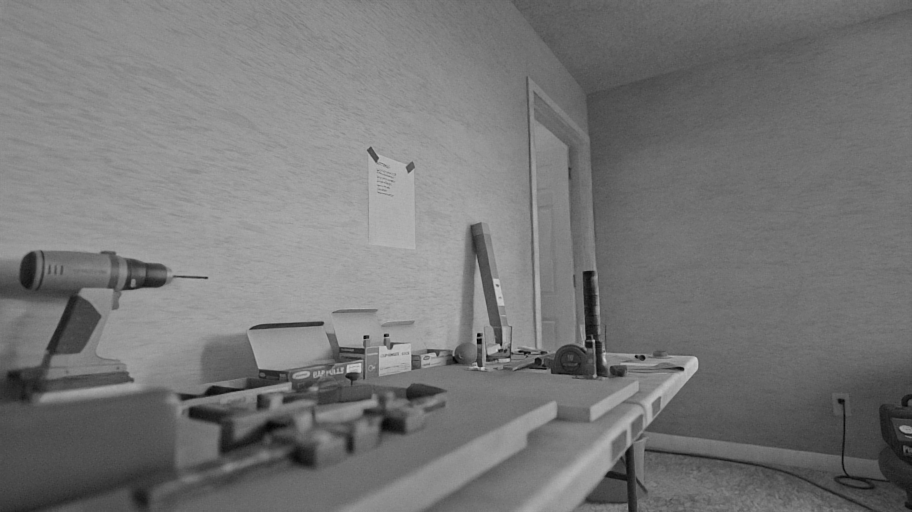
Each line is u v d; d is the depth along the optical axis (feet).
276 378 2.736
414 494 1.042
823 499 6.843
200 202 3.049
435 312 5.184
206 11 3.186
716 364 9.081
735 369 8.902
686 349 9.390
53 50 2.452
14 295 2.248
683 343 9.430
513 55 7.578
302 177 3.768
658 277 9.807
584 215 10.522
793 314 8.496
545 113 9.001
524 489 1.257
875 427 7.749
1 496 0.962
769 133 8.970
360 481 0.999
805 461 8.166
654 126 10.147
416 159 5.104
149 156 2.808
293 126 3.732
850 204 8.204
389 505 0.969
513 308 6.856
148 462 1.148
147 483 0.882
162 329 2.795
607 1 7.703
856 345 7.979
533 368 3.696
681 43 8.975
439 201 5.422
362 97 4.446
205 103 3.130
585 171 10.608
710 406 9.068
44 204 2.371
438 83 5.601
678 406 9.370
